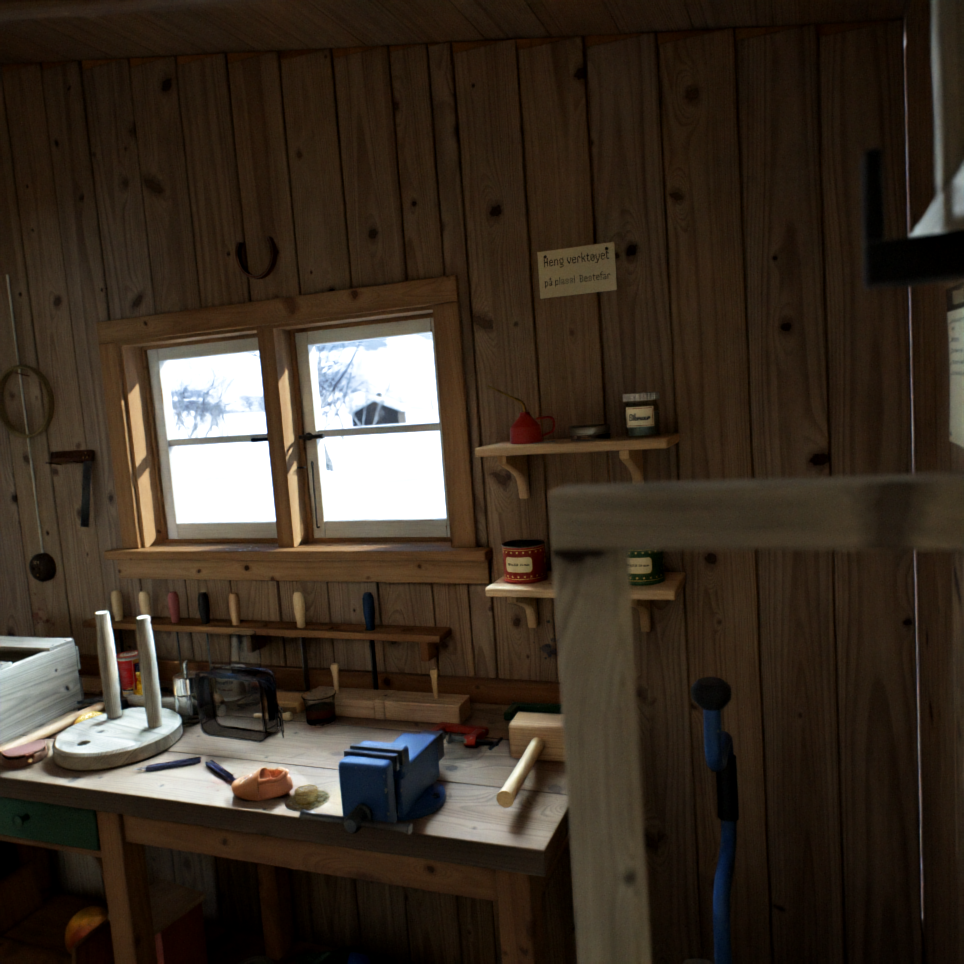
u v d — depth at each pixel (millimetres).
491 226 1858
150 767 1741
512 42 1792
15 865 2686
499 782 1577
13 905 2378
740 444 1722
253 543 2261
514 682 1950
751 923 1836
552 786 1545
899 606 1652
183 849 1661
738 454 1726
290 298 2047
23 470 2461
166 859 2443
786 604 1728
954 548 471
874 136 1570
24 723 2016
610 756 557
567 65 1756
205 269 2145
